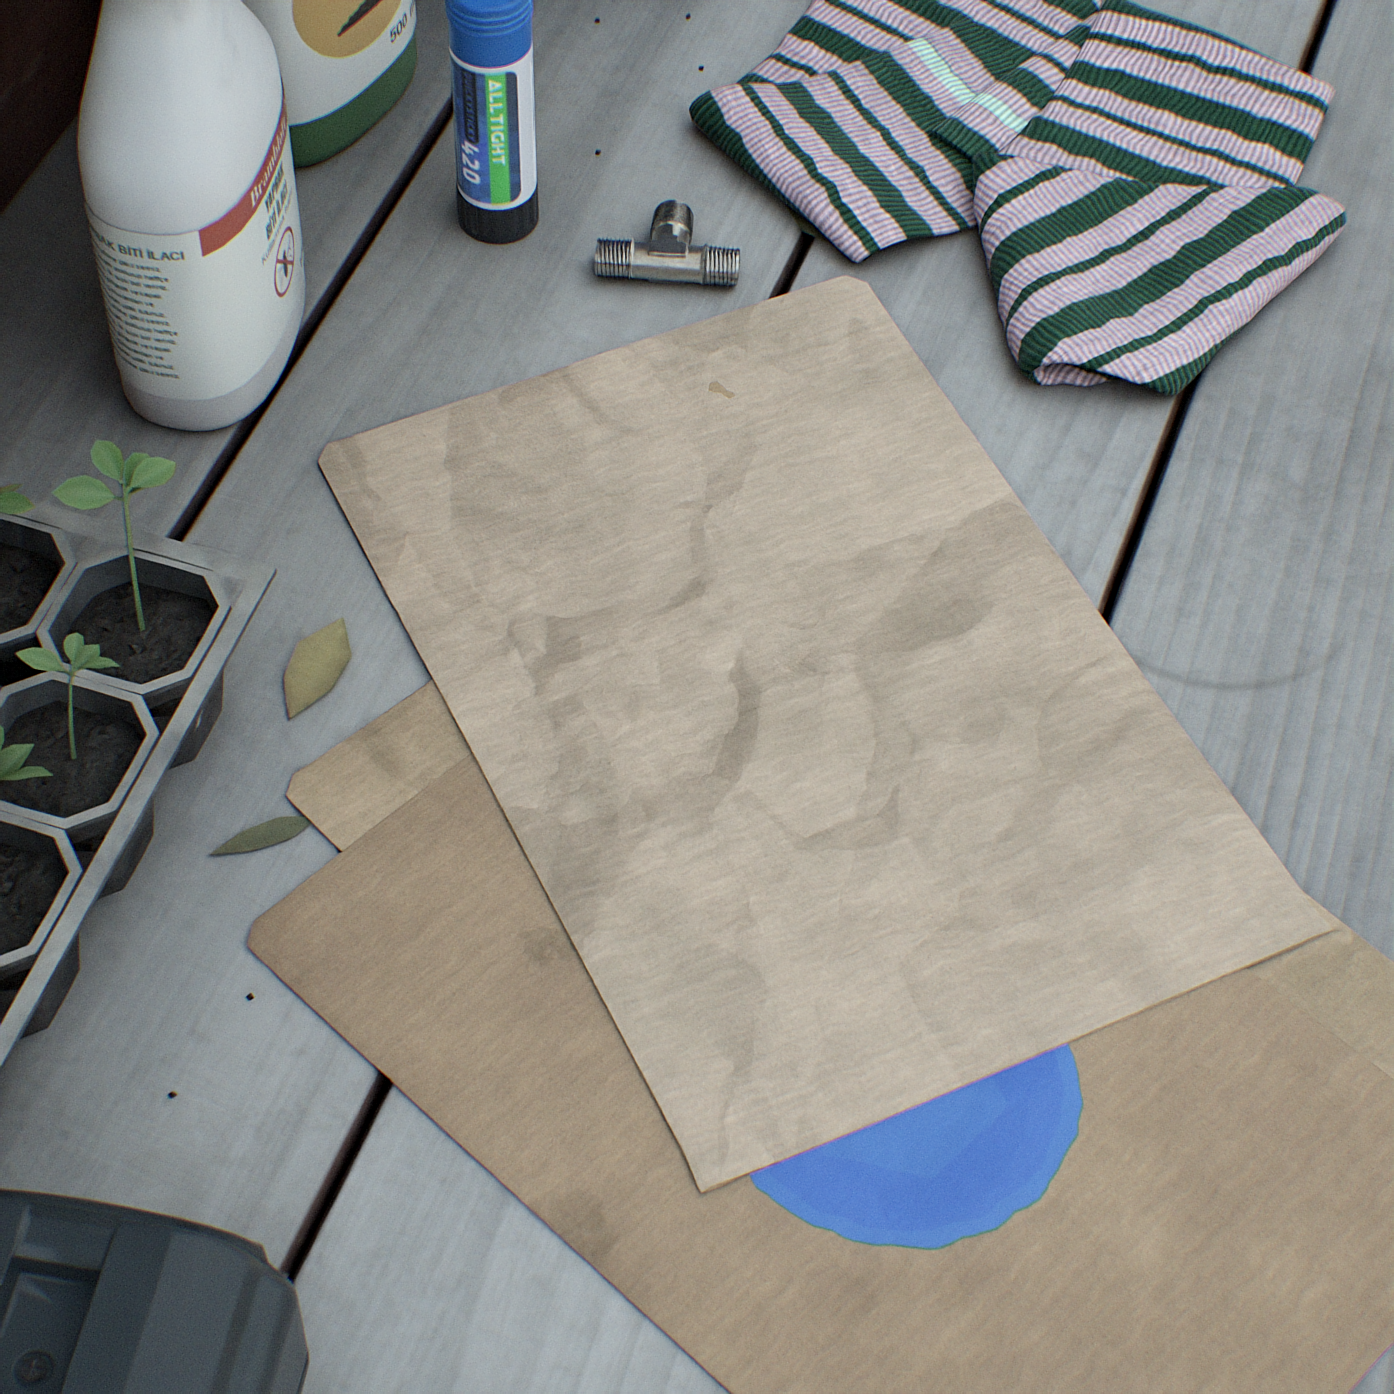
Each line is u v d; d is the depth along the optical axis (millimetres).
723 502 842
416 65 962
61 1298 620
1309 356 889
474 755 785
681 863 764
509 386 871
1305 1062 732
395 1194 706
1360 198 933
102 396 867
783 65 961
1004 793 779
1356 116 957
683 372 876
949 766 784
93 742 744
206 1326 611
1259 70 952
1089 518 846
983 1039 733
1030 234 895
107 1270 615
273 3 872
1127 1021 739
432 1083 723
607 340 886
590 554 830
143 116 773
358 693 800
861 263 909
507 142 878
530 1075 725
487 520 839
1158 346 871
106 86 774
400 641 812
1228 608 826
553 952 747
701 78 961
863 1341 682
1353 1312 691
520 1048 729
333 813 773
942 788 780
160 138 775
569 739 787
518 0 839
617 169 933
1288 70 952
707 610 816
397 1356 680
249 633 813
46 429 858
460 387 872
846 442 860
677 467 852
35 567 781
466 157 886
